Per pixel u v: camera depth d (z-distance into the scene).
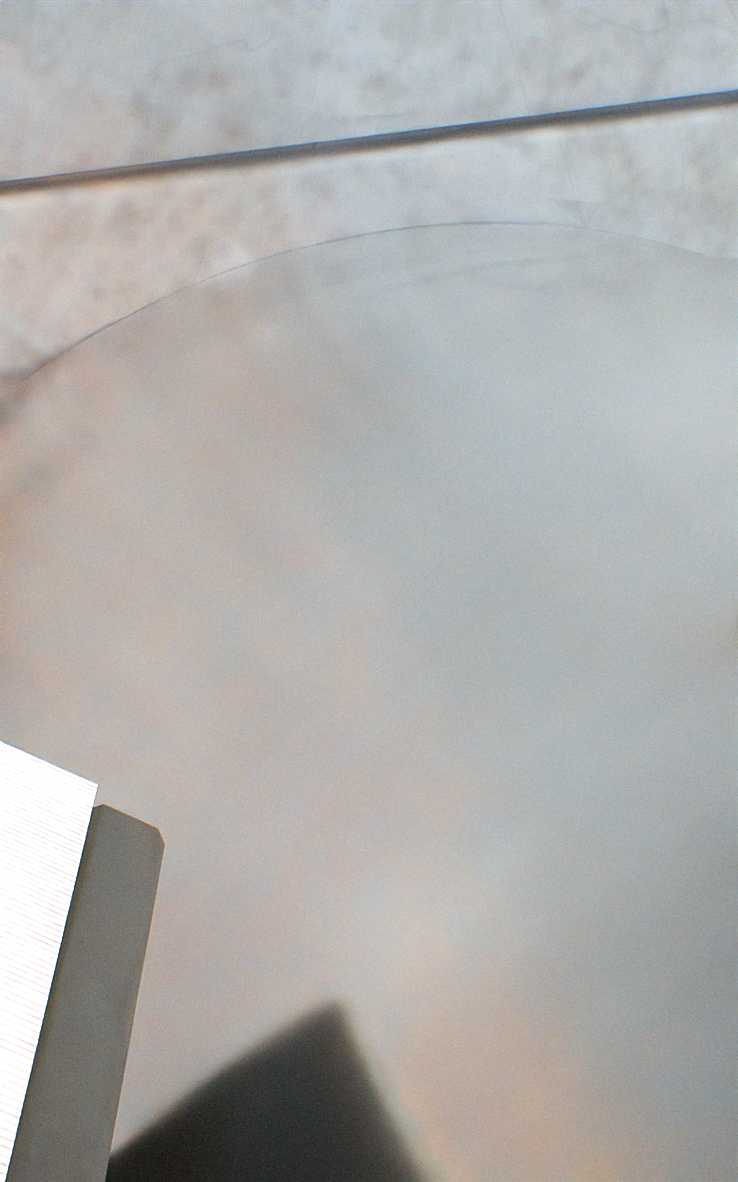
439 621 0.091
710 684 0.076
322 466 0.114
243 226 0.157
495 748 0.080
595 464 0.096
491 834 0.076
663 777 0.074
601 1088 0.066
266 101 0.159
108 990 0.068
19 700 0.116
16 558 0.133
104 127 0.157
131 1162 0.078
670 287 0.122
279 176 0.157
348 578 0.100
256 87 0.159
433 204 0.160
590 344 0.113
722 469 0.090
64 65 0.156
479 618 0.089
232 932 0.083
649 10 0.165
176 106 0.158
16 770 0.078
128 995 0.069
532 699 0.081
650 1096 0.065
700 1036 0.065
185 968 0.084
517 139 0.161
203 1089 0.077
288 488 0.114
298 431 0.121
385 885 0.078
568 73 0.164
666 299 0.119
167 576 0.114
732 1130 0.063
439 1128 0.069
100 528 0.127
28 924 0.067
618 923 0.070
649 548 0.086
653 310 0.117
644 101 0.166
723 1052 0.064
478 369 0.117
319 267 0.154
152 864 0.078
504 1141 0.067
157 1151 0.077
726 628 0.078
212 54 0.158
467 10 0.161
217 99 0.158
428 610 0.092
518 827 0.076
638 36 0.165
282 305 0.150
